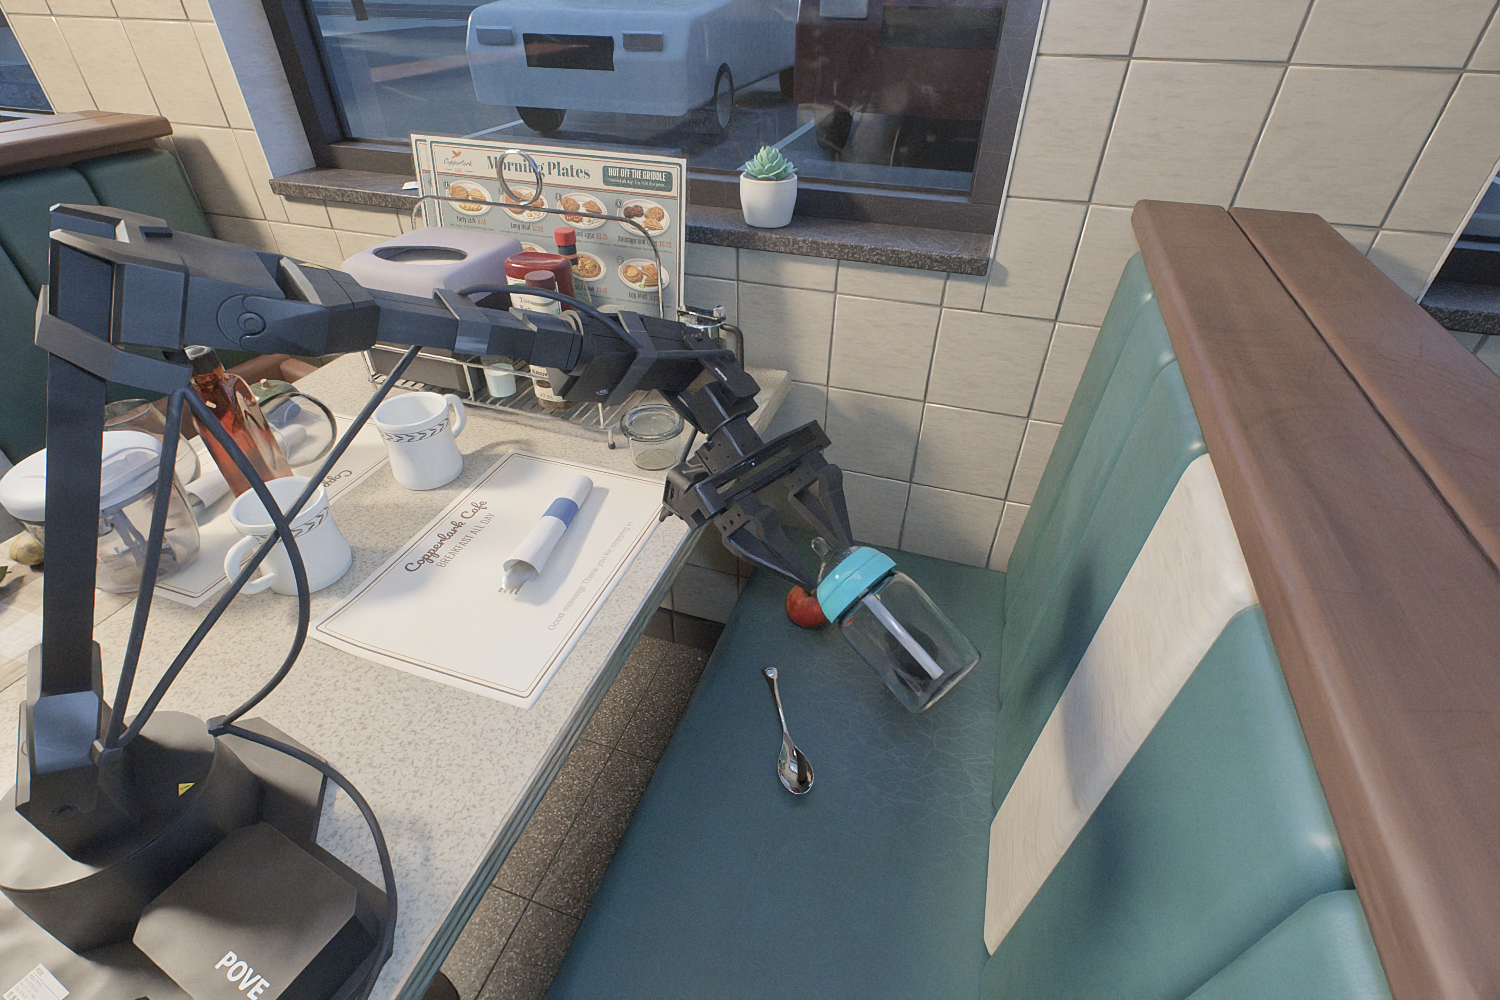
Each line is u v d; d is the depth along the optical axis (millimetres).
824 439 604
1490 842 218
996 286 974
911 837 818
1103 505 686
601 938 731
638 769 1390
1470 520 350
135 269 310
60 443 345
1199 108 795
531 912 1179
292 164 1286
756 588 1144
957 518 1210
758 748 909
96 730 402
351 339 387
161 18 1149
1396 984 206
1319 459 389
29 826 440
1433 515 350
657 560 764
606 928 738
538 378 903
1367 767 241
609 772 1384
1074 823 554
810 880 779
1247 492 373
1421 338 519
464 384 965
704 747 910
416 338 426
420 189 1096
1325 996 248
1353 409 434
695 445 947
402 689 626
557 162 1002
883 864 793
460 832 523
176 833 448
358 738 586
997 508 1174
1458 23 695
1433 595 305
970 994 694
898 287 1017
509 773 562
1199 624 422
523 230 1064
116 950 451
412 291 899
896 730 933
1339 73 742
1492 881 209
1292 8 726
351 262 918
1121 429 693
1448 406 438
